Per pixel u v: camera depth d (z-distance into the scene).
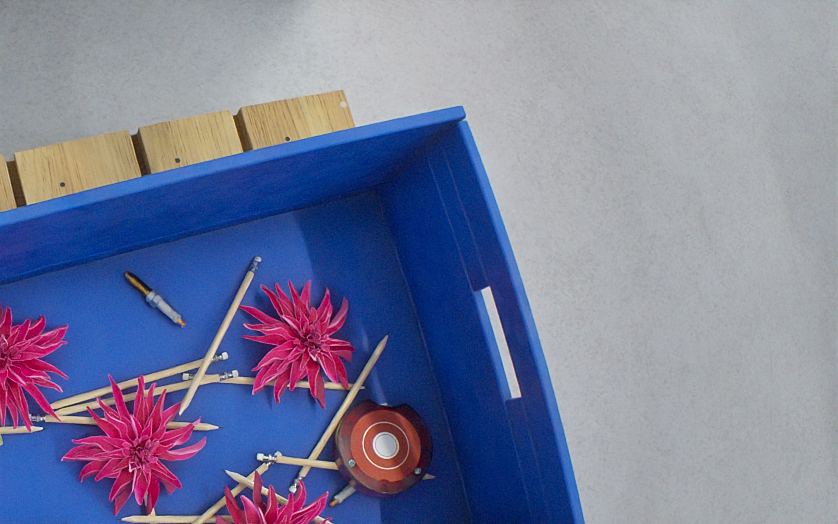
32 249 0.845
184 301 0.967
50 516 0.941
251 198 0.869
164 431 0.907
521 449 0.794
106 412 0.918
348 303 0.968
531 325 0.737
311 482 0.948
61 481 0.945
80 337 0.961
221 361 0.960
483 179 0.751
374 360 0.947
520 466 0.805
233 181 0.789
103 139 0.997
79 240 0.859
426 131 0.775
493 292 0.780
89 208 0.757
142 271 0.969
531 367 0.744
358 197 0.981
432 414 0.957
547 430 0.739
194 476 0.947
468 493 0.933
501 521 0.866
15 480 0.945
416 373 0.961
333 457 0.951
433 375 0.956
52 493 0.944
